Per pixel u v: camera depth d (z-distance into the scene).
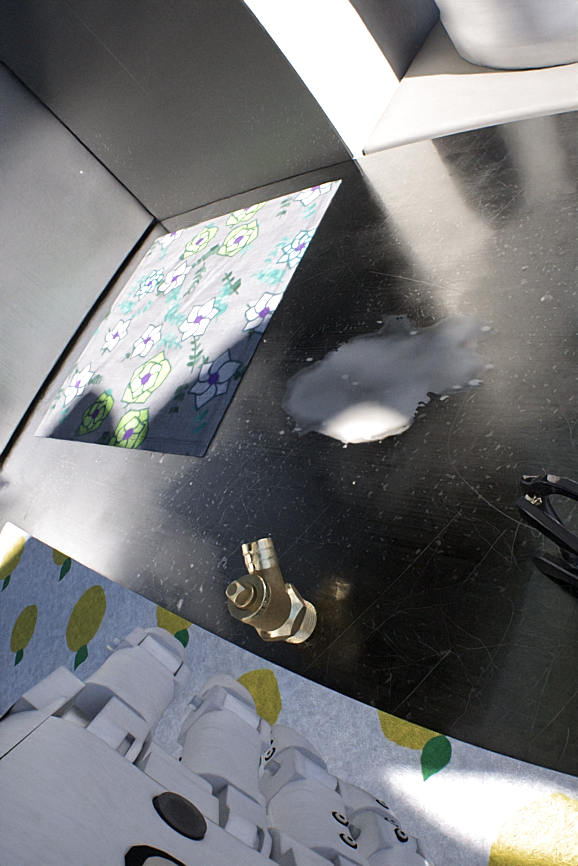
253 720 0.102
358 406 0.303
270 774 0.098
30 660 0.339
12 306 0.554
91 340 0.579
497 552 0.214
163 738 0.247
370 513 0.260
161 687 0.085
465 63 0.472
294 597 0.233
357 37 0.479
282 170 0.520
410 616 0.220
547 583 0.195
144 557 0.335
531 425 0.236
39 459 0.499
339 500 0.275
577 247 0.274
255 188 0.560
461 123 0.413
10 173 0.533
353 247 0.392
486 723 0.178
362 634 0.228
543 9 0.344
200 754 0.075
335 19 0.453
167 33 0.410
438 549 0.230
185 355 0.440
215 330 0.434
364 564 0.247
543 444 0.228
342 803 0.088
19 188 0.544
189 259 0.545
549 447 0.225
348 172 0.464
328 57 0.448
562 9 0.337
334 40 0.453
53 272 0.587
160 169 0.583
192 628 0.278
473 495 0.235
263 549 0.236
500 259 0.302
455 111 0.426
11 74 0.513
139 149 0.564
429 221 0.359
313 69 0.433
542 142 0.339
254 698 0.234
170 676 0.091
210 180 0.572
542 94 0.372
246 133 0.492
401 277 0.343
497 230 0.317
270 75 0.421
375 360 0.314
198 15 0.384
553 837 0.139
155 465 0.382
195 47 0.416
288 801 0.083
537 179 0.321
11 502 0.487
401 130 0.457
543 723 0.167
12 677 0.341
